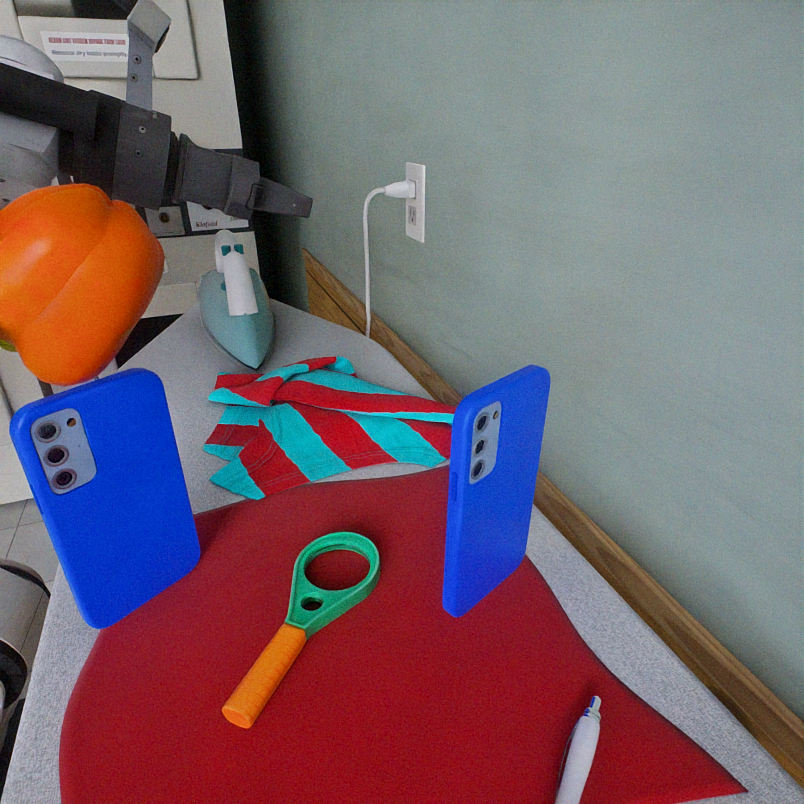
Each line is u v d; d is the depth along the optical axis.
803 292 0.330
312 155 1.441
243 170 0.497
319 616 0.338
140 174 0.477
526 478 0.347
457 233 0.742
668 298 0.426
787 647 0.383
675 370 0.432
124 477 0.323
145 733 0.289
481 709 0.299
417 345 0.962
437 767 0.272
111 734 0.288
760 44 0.328
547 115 0.522
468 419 0.276
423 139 0.789
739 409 0.385
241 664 0.325
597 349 0.515
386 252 1.028
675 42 0.381
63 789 0.265
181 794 0.263
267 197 0.532
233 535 0.424
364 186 1.080
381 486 0.478
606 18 0.434
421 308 0.913
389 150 0.921
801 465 0.350
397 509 0.451
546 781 0.266
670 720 0.293
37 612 0.718
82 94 0.425
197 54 1.446
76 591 0.320
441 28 0.683
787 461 0.359
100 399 0.298
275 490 0.470
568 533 0.609
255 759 0.277
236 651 0.333
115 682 0.315
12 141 0.431
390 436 0.542
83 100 0.424
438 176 0.765
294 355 0.743
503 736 0.286
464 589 0.338
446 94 0.701
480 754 0.278
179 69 1.417
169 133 0.480
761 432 0.372
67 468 0.294
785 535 0.369
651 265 0.436
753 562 0.397
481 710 0.298
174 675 0.319
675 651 0.483
